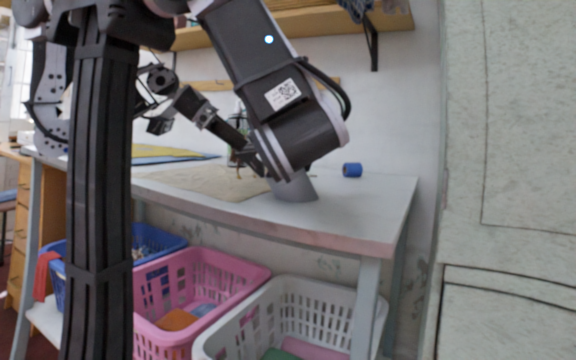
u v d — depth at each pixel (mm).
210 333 644
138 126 1533
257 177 803
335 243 398
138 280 901
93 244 309
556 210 337
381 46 991
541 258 341
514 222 359
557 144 344
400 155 933
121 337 335
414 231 886
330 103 280
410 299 862
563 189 336
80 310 310
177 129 1388
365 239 382
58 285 916
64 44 352
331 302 897
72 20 334
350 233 403
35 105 367
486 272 372
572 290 326
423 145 903
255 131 285
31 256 944
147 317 957
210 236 1251
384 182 792
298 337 909
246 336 751
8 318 1125
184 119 1371
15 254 1177
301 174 576
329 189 694
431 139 894
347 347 873
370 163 975
